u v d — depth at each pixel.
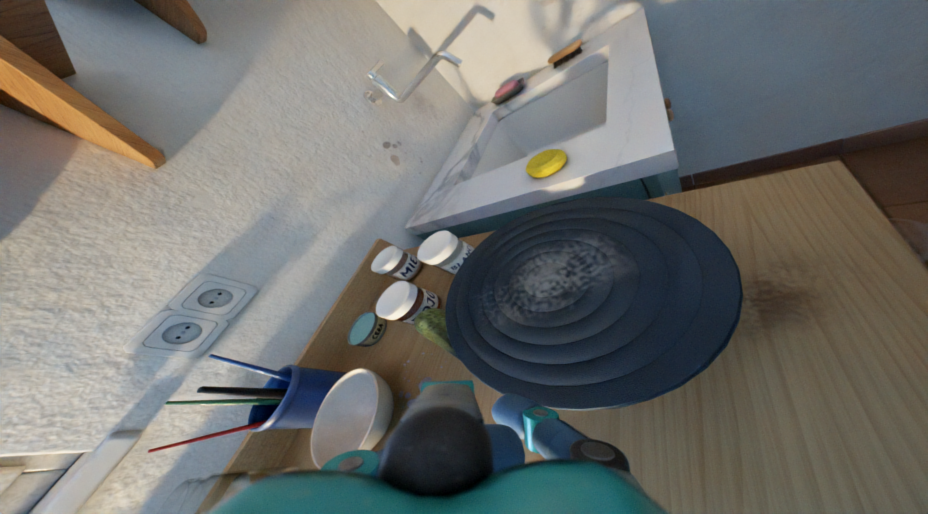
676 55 0.771
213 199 0.444
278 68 0.557
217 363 0.413
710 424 0.179
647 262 0.169
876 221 0.192
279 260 0.497
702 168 1.117
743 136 0.955
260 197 0.493
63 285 0.328
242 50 0.514
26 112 0.323
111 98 0.383
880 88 0.749
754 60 0.747
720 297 0.135
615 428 0.207
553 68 0.803
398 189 0.728
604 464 0.069
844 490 0.137
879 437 0.140
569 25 0.756
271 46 0.554
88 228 0.349
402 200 0.732
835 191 0.218
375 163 0.689
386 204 0.691
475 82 0.965
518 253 0.248
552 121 0.890
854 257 0.187
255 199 0.487
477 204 0.541
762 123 0.900
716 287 0.139
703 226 0.163
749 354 0.188
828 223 0.208
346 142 0.640
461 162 0.764
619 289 0.169
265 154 0.511
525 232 0.261
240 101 0.497
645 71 0.476
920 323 0.155
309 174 0.564
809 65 0.733
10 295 0.302
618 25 0.703
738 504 0.153
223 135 0.470
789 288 0.197
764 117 0.881
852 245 0.192
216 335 0.411
